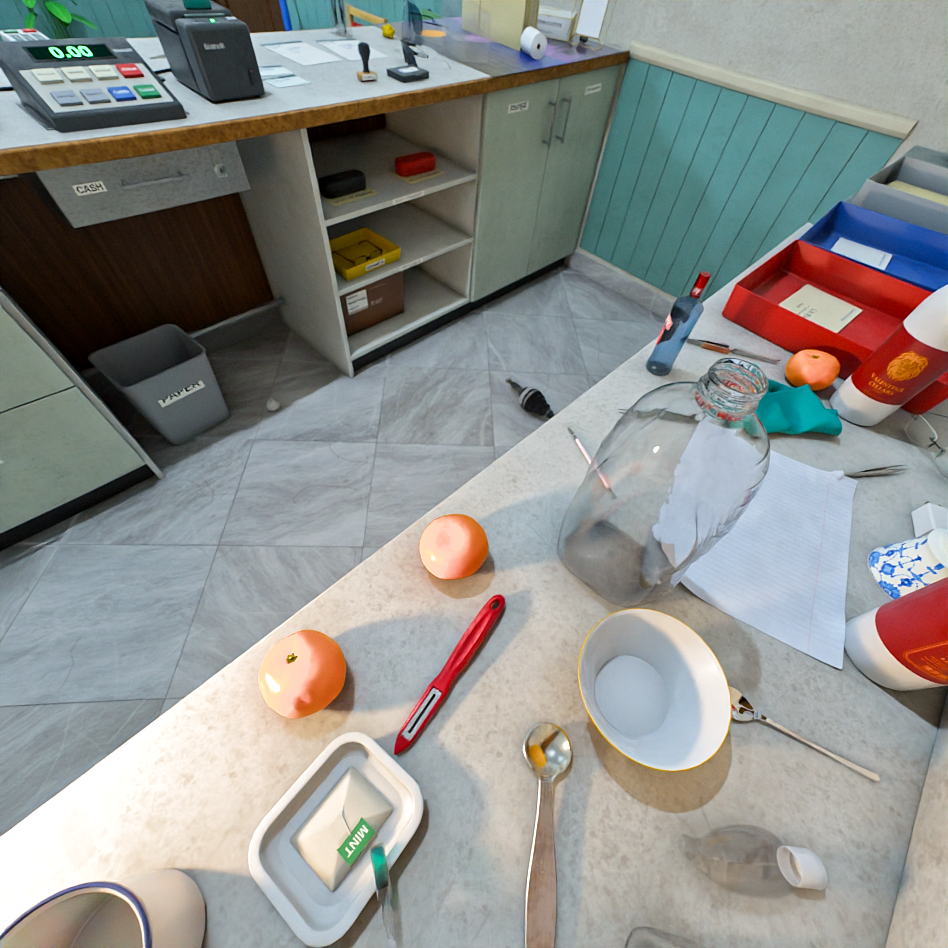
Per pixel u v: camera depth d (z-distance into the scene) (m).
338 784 0.349
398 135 1.850
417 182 1.607
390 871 0.327
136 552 1.378
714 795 0.374
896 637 0.405
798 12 1.517
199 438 1.652
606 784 0.371
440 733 0.381
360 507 1.546
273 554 1.416
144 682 1.177
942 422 0.684
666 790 0.372
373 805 0.341
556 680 0.415
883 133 1.524
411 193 1.554
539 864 0.332
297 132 1.207
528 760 0.367
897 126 1.492
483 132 1.600
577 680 0.417
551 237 2.283
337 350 1.836
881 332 0.810
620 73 1.931
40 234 1.358
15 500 1.238
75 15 3.088
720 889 0.340
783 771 0.389
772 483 0.581
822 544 0.532
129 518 1.441
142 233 1.520
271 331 2.039
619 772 0.377
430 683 0.398
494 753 0.376
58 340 1.538
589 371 2.081
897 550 0.498
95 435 1.276
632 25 1.820
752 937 0.327
